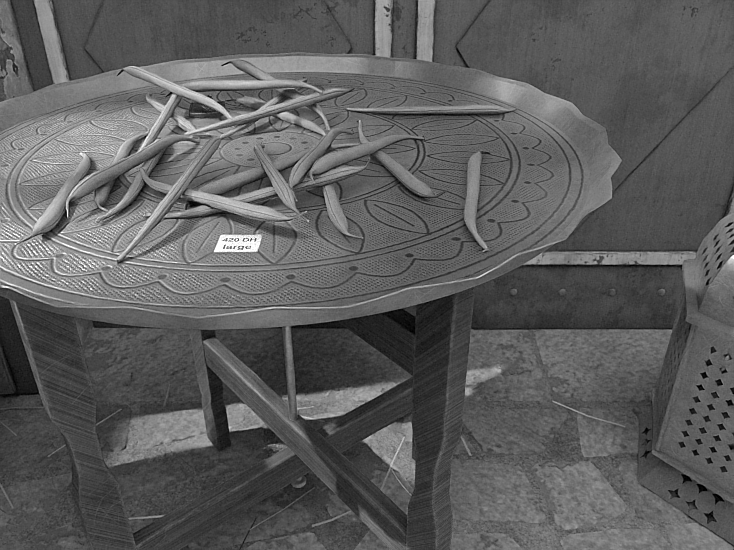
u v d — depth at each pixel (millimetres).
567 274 1016
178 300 329
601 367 986
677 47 842
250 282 344
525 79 864
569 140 523
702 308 674
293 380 622
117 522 546
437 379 427
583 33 835
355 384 958
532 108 584
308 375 976
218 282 344
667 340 1042
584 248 993
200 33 840
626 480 803
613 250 994
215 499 614
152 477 811
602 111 884
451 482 803
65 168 478
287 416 650
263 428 884
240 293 335
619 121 891
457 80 655
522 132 539
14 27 849
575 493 786
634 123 892
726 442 703
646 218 967
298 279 346
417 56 849
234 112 588
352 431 705
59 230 395
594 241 987
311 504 778
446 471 476
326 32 838
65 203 415
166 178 462
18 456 841
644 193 947
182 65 686
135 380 967
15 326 880
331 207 402
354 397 934
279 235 388
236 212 388
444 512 492
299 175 413
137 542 574
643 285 1024
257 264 359
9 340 892
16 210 419
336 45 845
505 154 497
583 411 906
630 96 874
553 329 1069
